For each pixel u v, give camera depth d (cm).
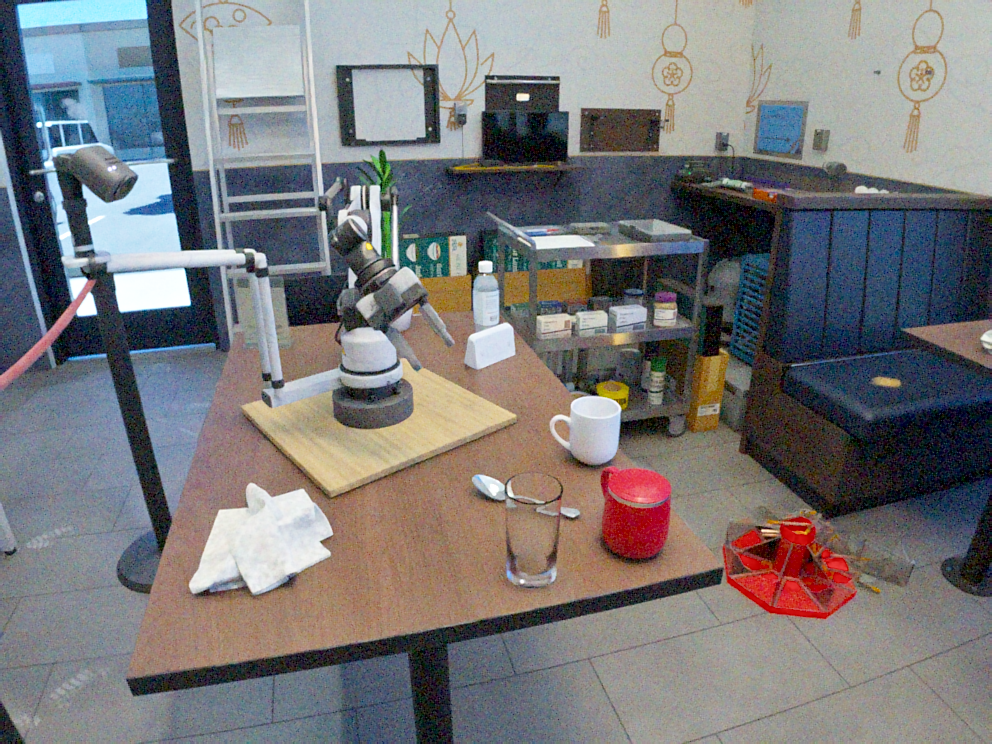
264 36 308.0
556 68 359.3
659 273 378.6
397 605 77.8
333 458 107.8
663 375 262.3
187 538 89.4
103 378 334.8
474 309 159.9
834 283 226.0
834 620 171.7
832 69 321.9
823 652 161.2
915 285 237.0
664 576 82.4
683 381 280.3
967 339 168.1
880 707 143.6
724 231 428.7
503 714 146.8
